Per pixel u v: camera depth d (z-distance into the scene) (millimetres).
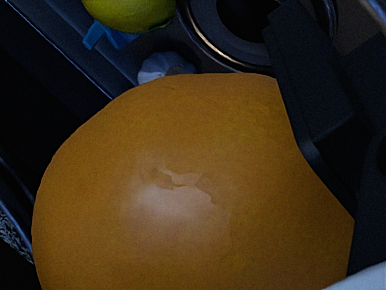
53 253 93
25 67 621
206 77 103
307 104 69
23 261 118
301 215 87
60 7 582
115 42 527
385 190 55
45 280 97
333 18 455
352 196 68
